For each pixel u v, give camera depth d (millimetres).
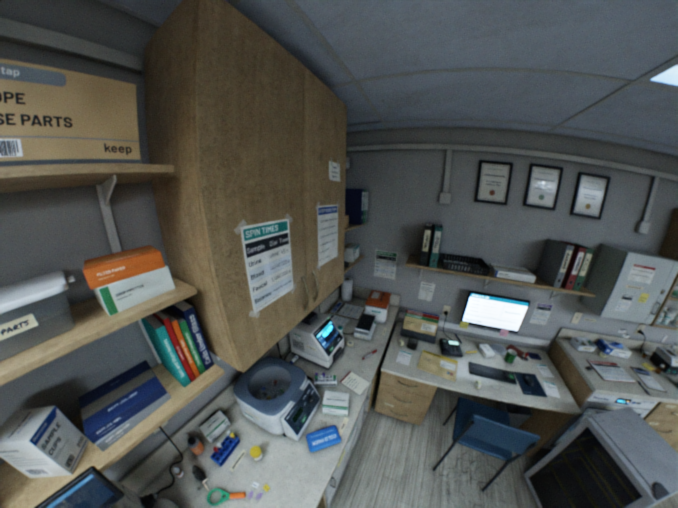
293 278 765
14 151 132
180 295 436
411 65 651
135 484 421
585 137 878
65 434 226
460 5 339
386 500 1001
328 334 1216
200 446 629
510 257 1366
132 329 485
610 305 901
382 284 1922
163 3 285
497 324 1460
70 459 212
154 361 552
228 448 644
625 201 866
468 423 920
